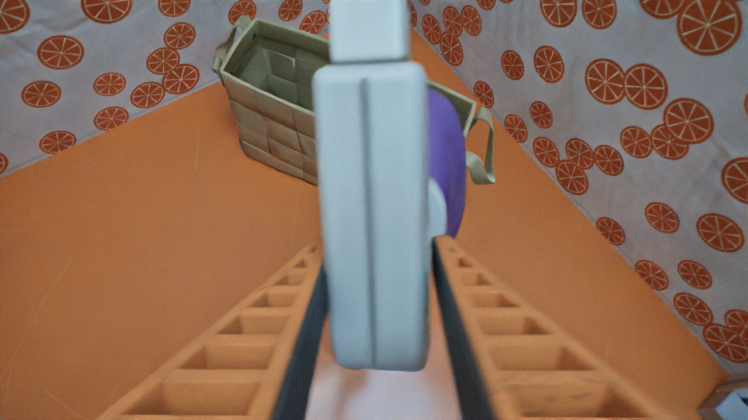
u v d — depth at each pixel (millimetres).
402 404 627
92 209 710
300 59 667
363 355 120
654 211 643
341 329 117
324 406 619
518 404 71
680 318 699
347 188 108
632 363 670
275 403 67
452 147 228
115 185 729
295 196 742
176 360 76
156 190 730
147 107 778
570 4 594
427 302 126
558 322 687
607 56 587
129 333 641
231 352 82
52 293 656
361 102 102
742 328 617
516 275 712
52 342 629
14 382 607
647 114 580
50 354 623
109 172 737
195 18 698
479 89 828
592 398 70
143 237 698
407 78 100
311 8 814
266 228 717
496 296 101
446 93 606
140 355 630
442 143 214
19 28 570
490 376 71
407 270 111
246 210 726
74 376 614
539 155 782
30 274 664
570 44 624
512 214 754
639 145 611
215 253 695
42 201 710
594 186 713
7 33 566
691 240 616
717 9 461
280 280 109
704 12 472
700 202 579
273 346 81
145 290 666
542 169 793
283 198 739
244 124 672
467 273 111
